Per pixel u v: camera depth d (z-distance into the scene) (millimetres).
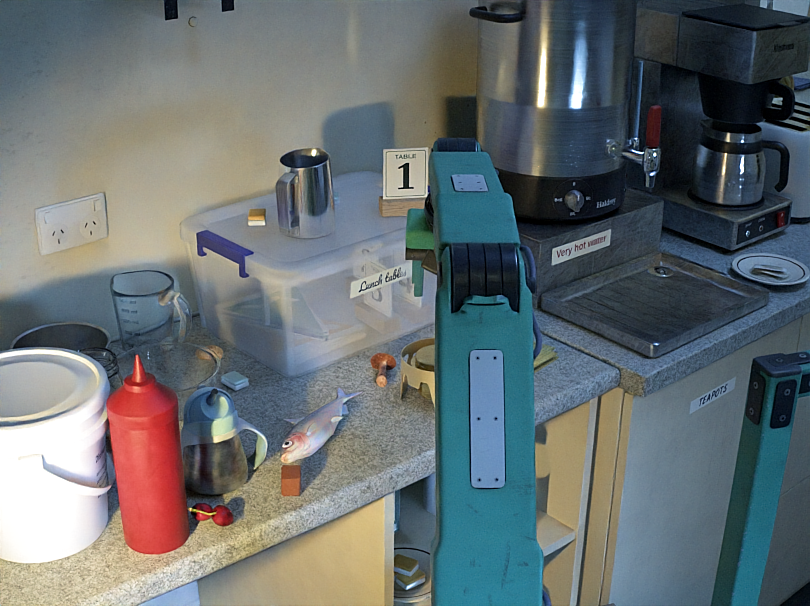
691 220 2211
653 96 2202
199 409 1389
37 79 1597
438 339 1001
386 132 2062
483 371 994
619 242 2035
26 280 1688
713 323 1851
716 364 1890
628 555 1903
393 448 1532
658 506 1915
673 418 1853
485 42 1917
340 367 1743
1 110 1576
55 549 1282
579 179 1929
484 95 1950
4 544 1271
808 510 2361
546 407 1654
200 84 1780
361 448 1531
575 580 1921
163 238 1826
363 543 1604
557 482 1882
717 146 2168
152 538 1298
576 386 1696
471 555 966
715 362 1886
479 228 1066
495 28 1882
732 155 2159
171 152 1785
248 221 1775
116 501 1406
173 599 2081
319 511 1415
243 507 1401
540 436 1885
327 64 1928
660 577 2007
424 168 1812
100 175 1716
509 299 1000
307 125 1942
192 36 1742
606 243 2010
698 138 2326
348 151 2019
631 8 1871
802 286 2036
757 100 2106
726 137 2157
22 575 1262
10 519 1250
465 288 997
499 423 987
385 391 1675
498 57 1894
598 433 1828
